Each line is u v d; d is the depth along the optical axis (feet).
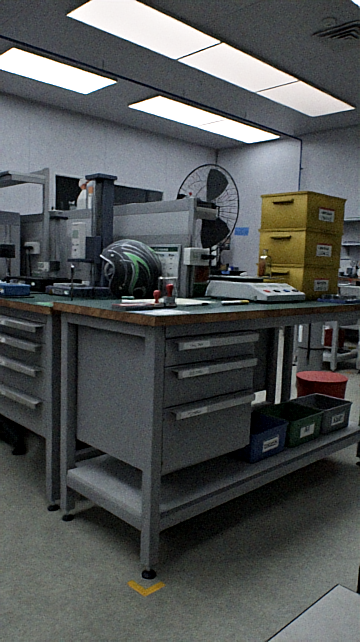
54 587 4.823
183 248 7.402
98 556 5.372
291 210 7.631
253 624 4.410
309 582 5.037
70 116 21.775
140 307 5.131
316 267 7.751
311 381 8.981
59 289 7.757
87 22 13.370
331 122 22.177
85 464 6.166
